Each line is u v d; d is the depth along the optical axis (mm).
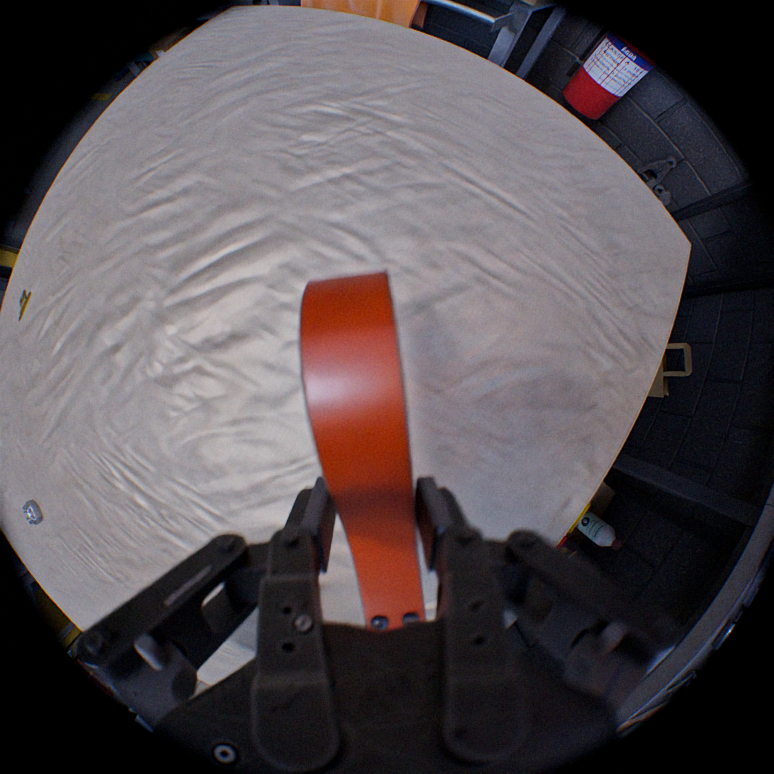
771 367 453
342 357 87
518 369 309
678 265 318
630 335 318
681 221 762
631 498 858
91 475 280
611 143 723
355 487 101
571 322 309
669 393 967
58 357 259
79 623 296
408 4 255
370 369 88
